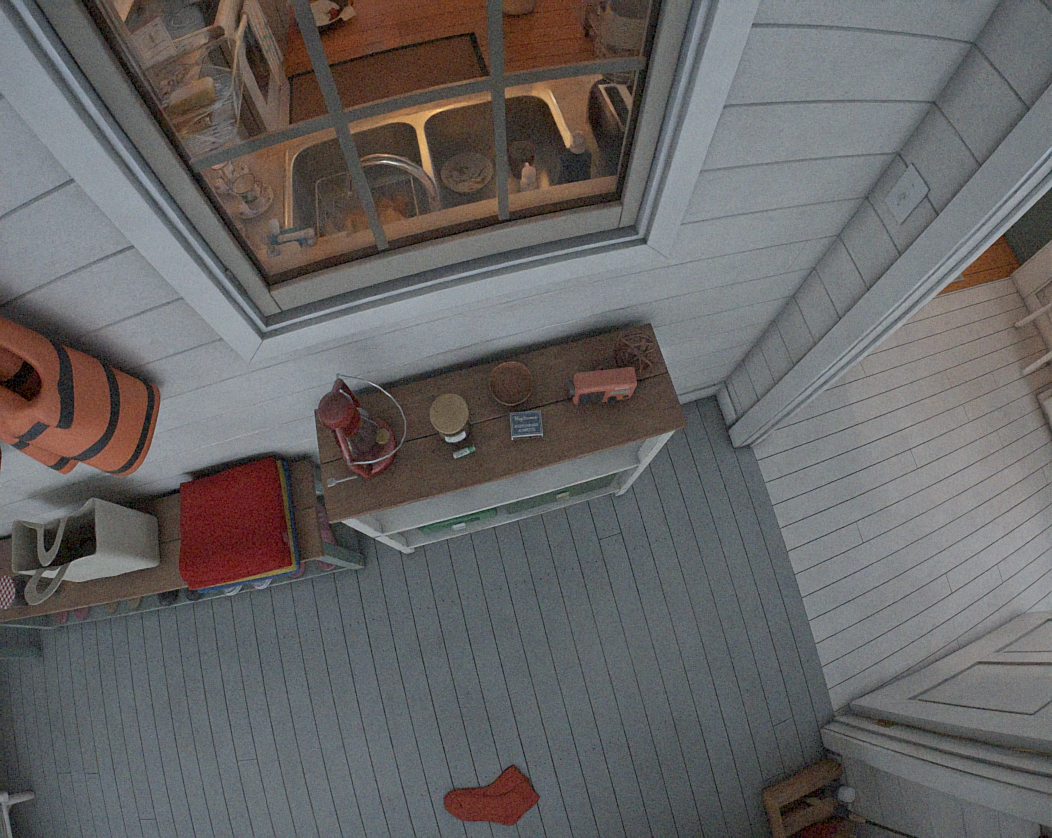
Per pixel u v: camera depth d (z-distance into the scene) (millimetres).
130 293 686
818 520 1886
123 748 1516
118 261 623
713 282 1219
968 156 724
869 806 1334
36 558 1139
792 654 1714
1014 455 1979
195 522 1290
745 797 1538
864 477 1946
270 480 1346
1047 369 2149
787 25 584
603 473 1487
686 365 1698
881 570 1813
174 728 1566
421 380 1219
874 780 1308
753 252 1134
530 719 1646
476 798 1533
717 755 1596
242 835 1447
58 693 1561
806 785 1461
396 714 1640
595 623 1765
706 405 2045
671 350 1542
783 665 1701
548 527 1877
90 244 574
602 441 1174
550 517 1889
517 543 1856
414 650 1719
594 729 1635
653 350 1165
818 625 1748
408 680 1682
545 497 1664
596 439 1176
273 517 1316
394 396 1204
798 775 1535
